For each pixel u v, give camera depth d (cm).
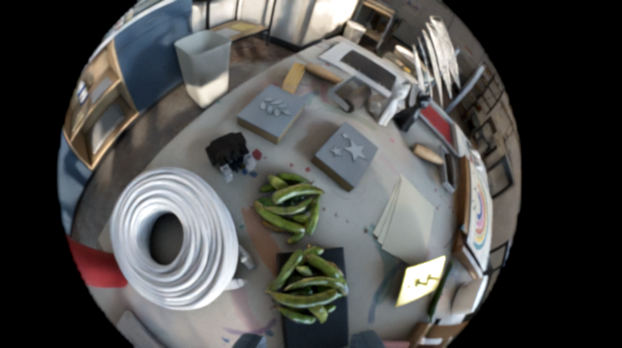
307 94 35.3
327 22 168.2
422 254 25.2
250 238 22.4
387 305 20.9
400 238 25.8
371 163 31.1
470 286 18.6
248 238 22.4
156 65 84.6
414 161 34.2
